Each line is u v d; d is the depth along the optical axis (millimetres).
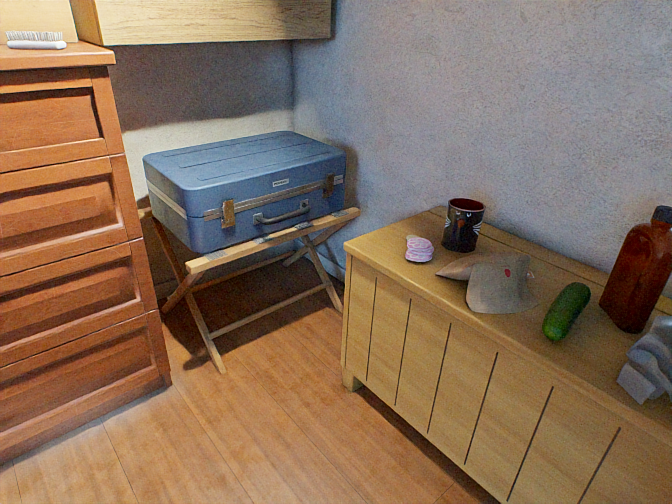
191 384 1214
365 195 1436
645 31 752
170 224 1152
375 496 954
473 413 859
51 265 859
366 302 1021
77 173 822
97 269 929
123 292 984
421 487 975
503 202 1058
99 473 982
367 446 1061
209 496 944
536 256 965
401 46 1149
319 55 1403
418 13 1081
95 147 824
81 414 1074
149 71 1236
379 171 1353
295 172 1156
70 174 815
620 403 612
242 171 1095
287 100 1567
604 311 794
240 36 1103
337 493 957
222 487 962
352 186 1473
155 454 1026
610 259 909
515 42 924
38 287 867
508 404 784
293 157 1200
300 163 1164
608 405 625
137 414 1123
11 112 728
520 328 746
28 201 793
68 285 900
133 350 1060
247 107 1477
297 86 1539
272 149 1259
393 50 1173
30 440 1015
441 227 1074
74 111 785
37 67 710
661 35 737
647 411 599
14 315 853
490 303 780
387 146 1295
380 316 996
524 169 993
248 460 1020
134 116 1259
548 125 923
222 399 1172
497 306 779
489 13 947
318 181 1221
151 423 1100
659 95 764
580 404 674
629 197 847
